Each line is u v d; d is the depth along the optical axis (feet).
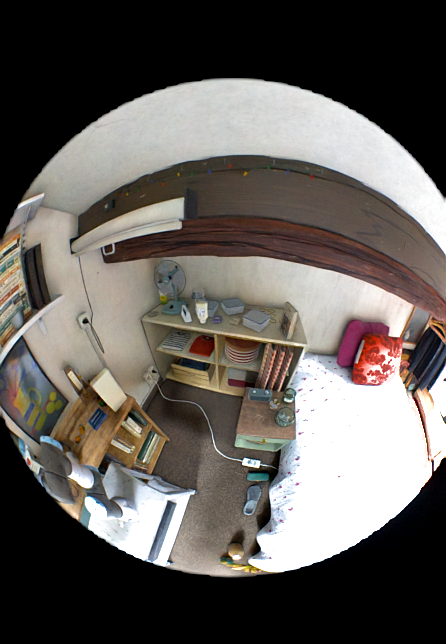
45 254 0.801
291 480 1.800
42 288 0.731
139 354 3.747
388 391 2.935
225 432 3.715
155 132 0.342
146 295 3.740
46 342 1.104
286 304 2.999
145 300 3.737
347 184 0.658
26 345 0.652
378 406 2.626
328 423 2.659
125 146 0.368
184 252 1.871
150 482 1.788
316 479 1.624
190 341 4.795
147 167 0.776
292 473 1.924
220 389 4.825
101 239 1.203
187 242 1.749
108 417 1.607
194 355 4.292
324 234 0.997
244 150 0.679
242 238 1.632
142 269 3.354
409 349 3.573
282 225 1.047
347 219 0.856
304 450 2.225
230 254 1.769
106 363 2.571
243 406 2.928
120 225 1.047
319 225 0.974
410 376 3.954
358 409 2.751
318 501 1.162
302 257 1.601
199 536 0.980
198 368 4.816
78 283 1.668
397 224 0.630
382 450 1.517
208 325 3.388
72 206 0.813
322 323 4.161
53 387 1.140
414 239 0.587
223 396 4.745
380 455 1.444
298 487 1.586
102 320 2.402
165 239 1.751
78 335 1.822
